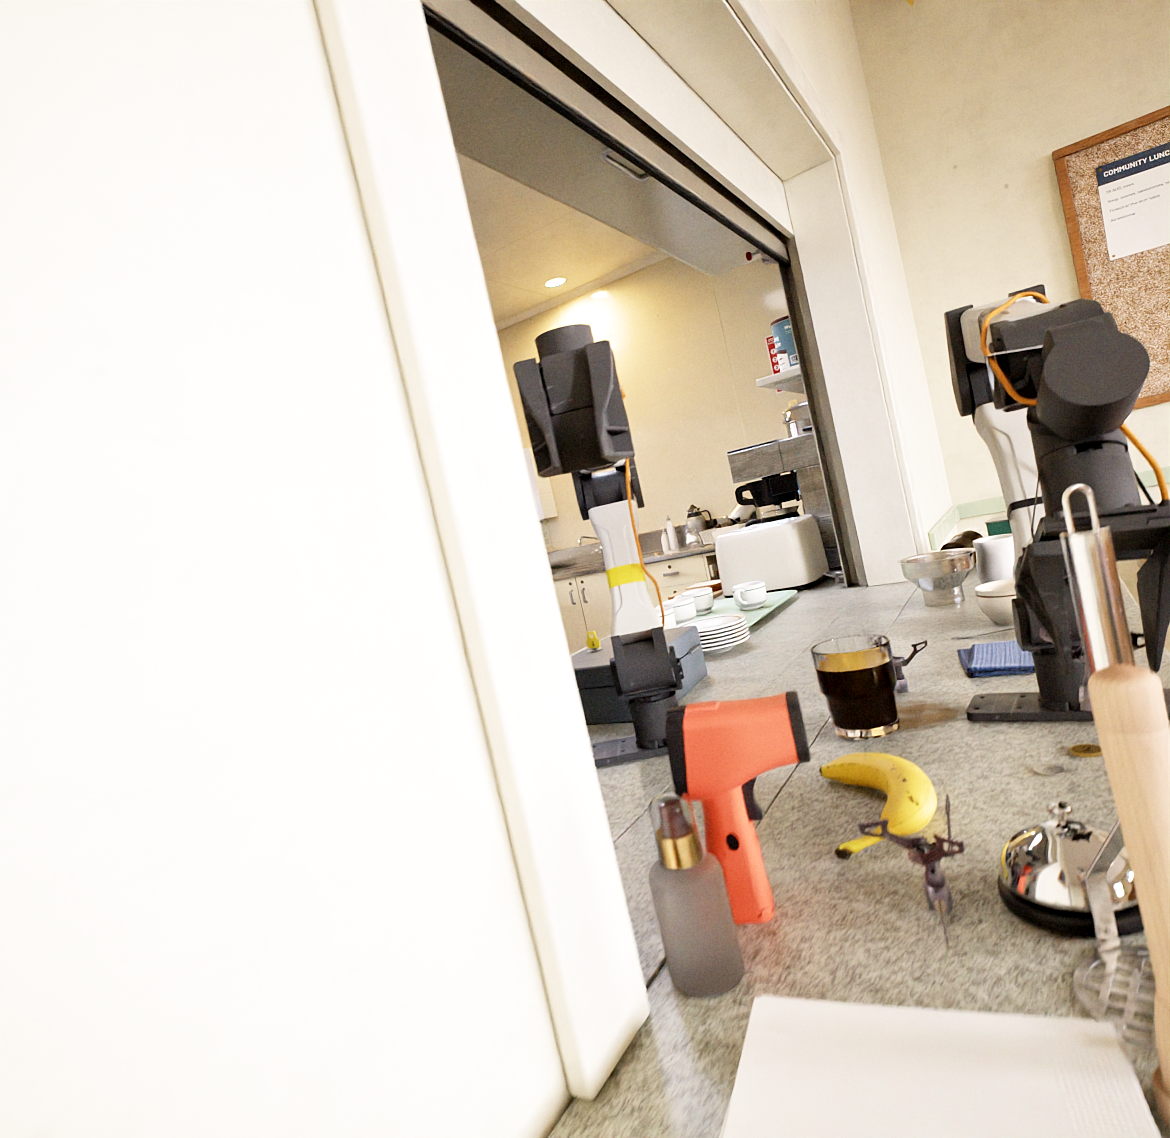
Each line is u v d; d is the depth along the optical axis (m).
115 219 0.271
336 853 0.303
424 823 0.345
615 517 0.989
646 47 1.142
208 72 0.315
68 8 0.269
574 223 4.353
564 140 1.129
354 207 0.375
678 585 4.873
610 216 1.448
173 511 0.270
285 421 0.318
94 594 0.244
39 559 0.232
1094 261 2.348
